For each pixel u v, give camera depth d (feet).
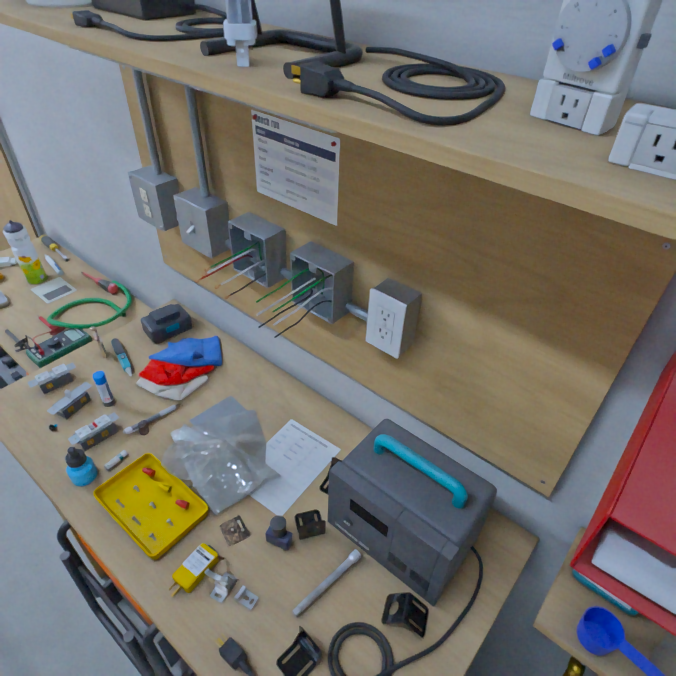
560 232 2.043
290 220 3.097
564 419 2.489
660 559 1.373
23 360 4.622
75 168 4.902
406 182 2.408
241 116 2.925
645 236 1.845
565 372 2.353
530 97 1.690
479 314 2.512
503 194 2.121
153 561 2.939
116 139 4.116
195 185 3.583
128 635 3.927
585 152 1.313
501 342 2.508
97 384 3.655
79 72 3.978
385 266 2.768
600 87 1.365
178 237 4.113
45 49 4.147
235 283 3.886
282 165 2.902
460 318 2.603
